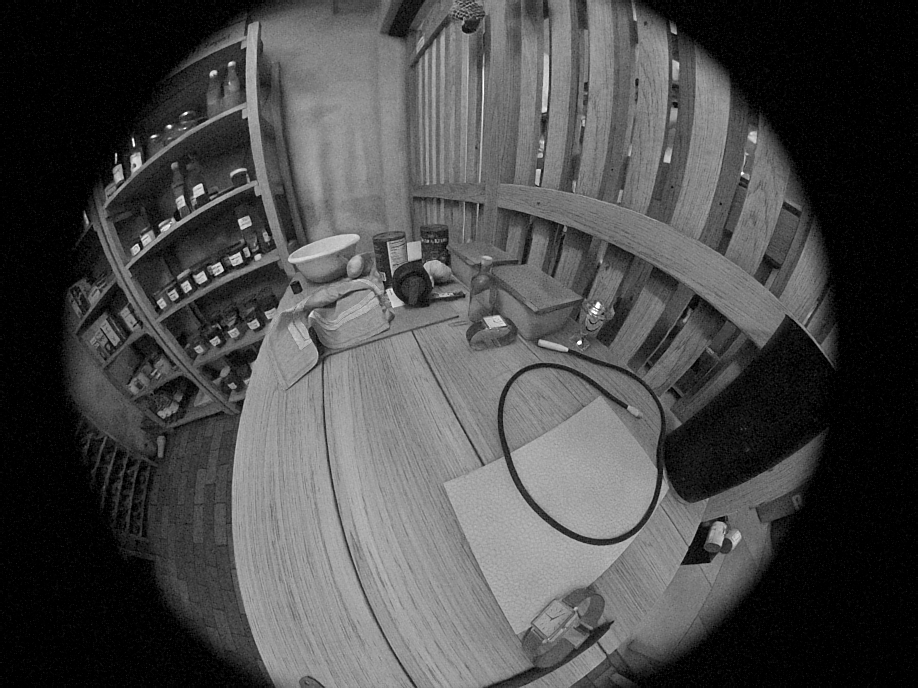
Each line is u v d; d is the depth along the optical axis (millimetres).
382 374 234
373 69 396
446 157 556
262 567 63
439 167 624
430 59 313
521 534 110
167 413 538
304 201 761
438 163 618
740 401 55
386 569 91
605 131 148
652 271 192
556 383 224
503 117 265
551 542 101
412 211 993
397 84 482
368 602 69
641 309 227
